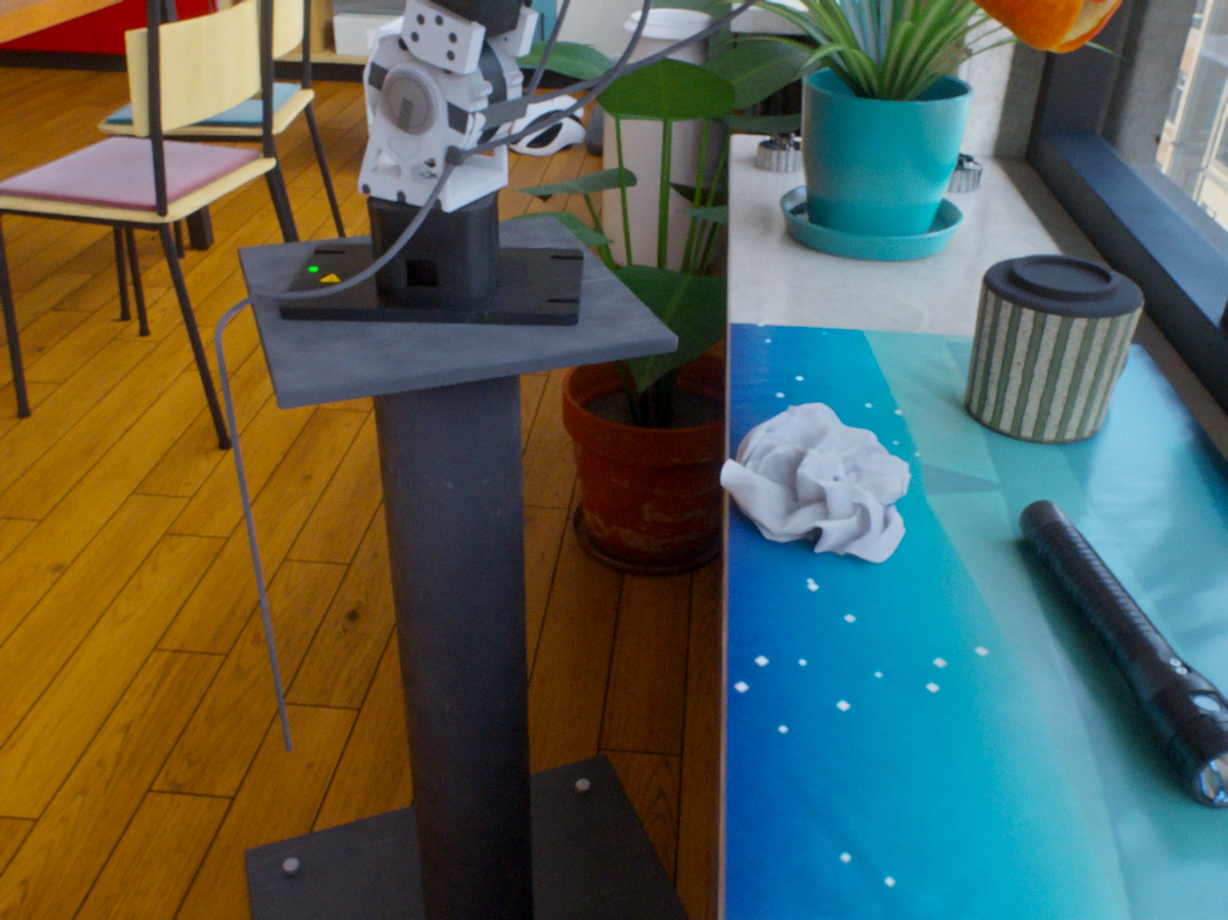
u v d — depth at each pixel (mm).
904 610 507
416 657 968
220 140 2491
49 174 2123
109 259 3024
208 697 1594
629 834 1387
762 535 555
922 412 670
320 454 2175
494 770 1034
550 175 3763
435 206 764
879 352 740
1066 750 434
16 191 2038
